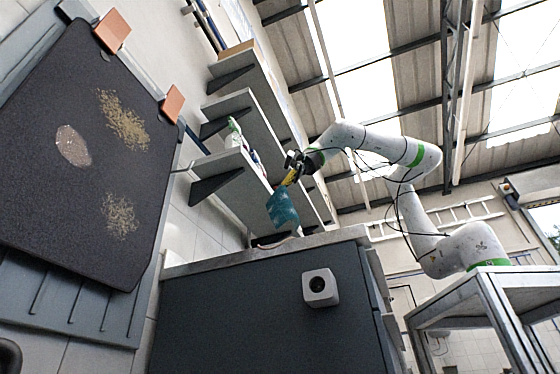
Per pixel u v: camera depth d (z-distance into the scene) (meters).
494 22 4.045
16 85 0.672
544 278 0.766
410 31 4.321
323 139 1.212
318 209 2.913
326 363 0.655
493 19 4.068
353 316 0.689
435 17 4.167
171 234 1.080
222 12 2.467
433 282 5.460
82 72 0.820
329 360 0.656
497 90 4.940
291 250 0.839
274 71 4.075
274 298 0.782
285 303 0.764
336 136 1.147
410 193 1.355
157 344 0.830
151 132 1.039
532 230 5.354
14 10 0.741
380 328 0.657
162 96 1.145
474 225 1.060
